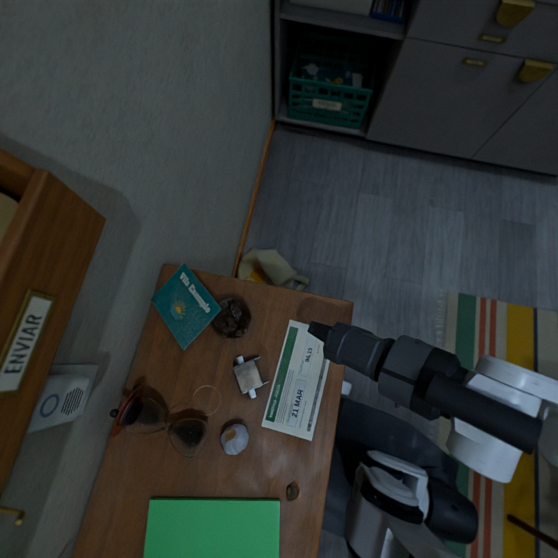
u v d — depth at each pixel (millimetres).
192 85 612
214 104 752
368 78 1503
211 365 587
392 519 613
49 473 417
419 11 998
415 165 1639
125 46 397
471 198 1597
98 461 540
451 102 1282
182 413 565
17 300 227
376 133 1523
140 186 498
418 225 1551
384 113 1401
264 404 572
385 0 1102
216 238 1010
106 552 509
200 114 679
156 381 578
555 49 1024
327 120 1545
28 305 236
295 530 523
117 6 370
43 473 405
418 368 352
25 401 253
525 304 1462
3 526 355
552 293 1479
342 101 1422
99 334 467
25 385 250
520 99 1211
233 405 570
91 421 493
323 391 580
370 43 1419
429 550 491
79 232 276
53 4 289
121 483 534
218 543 507
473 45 1061
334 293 1453
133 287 540
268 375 585
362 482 777
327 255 1499
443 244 1529
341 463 1119
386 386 373
